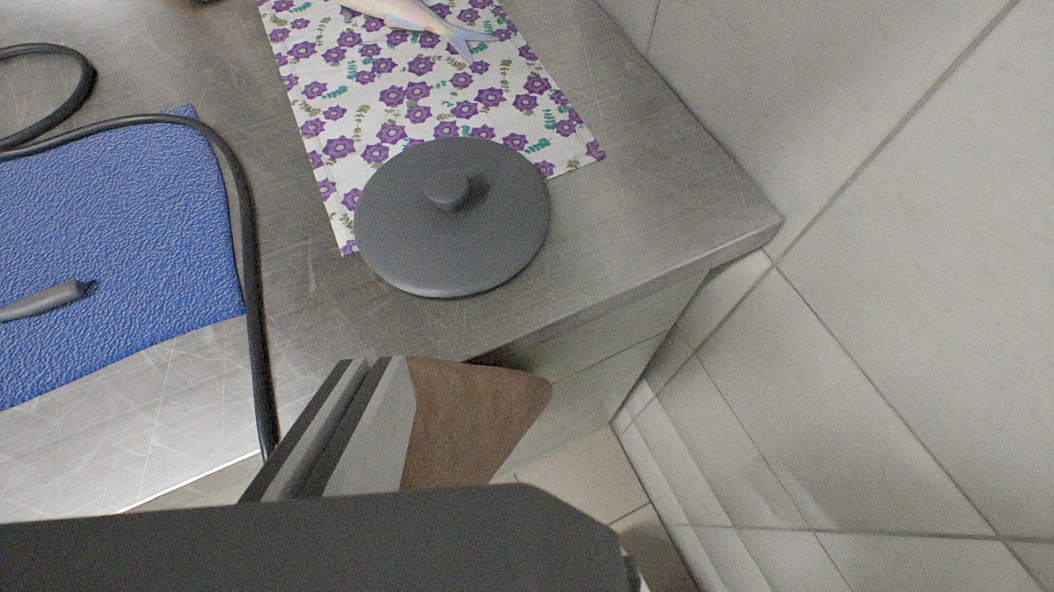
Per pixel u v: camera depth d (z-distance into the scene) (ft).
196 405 0.812
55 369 0.839
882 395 0.972
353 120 1.113
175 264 0.936
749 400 1.472
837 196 0.880
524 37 1.249
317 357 0.849
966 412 0.812
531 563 0.200
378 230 0.942
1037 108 0.571
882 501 1.096
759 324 1.262
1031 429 0.726
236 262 0.942
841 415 1.106
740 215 0.981
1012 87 0.584
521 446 2.229
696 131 1.090
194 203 1.003
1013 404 0.735
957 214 0.699
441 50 1.225
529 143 1.075
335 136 1.091
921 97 0.683
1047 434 0.708
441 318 0.881
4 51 1.209
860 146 0.795
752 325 1.294
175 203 1.004
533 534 0.212
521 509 0.222
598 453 3.430
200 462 0.770
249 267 0.912
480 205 0.963
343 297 0.904
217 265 0.933
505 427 0.830
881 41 0.700
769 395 1.355
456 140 1.052
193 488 0.780
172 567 0.206
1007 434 0.763
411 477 0.515
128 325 0.876
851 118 0.790
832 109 0.816
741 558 2.093
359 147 1.075
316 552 0.208
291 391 0.821
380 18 1.256
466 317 0.882
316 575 0.199
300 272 0.930
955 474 0.883
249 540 0.215
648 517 3.236
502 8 1.302
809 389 1.177
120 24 1.285
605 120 1.109
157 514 0.230
